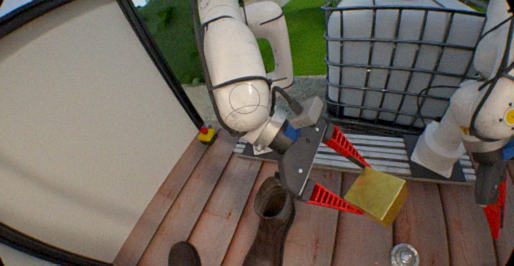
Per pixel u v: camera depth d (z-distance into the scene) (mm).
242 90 201
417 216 387
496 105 131
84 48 421
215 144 840
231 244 493
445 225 339
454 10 625
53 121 370
